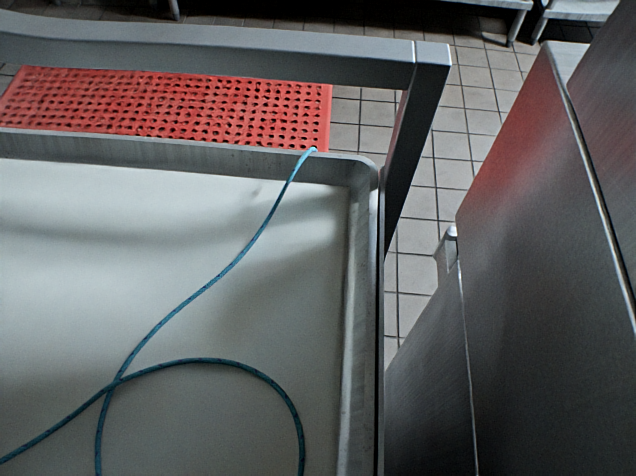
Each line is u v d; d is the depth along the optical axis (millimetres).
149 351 324
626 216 182
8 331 327
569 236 228
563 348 223
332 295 353
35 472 279
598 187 208
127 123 1789
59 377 311
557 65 258
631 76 187
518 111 306
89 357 320
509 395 282
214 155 408
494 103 1939
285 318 341
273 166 410
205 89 1909
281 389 309
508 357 289
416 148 351
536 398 246
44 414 298
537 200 268
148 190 403
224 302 347
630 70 188
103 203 393
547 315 244
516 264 290
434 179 1702
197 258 367
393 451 647
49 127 1769
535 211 269
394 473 624
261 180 413
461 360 383
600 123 206
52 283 350
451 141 1806
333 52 285
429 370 486
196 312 342
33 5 2240
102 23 298
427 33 2200
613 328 185
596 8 2025
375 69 291
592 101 214
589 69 218
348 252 375
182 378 315
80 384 310
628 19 194
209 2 2294
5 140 412
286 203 400
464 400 366
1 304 339
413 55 287
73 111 1821
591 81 216
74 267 359
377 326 330
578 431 202
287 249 374
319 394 312
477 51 2137
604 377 187
